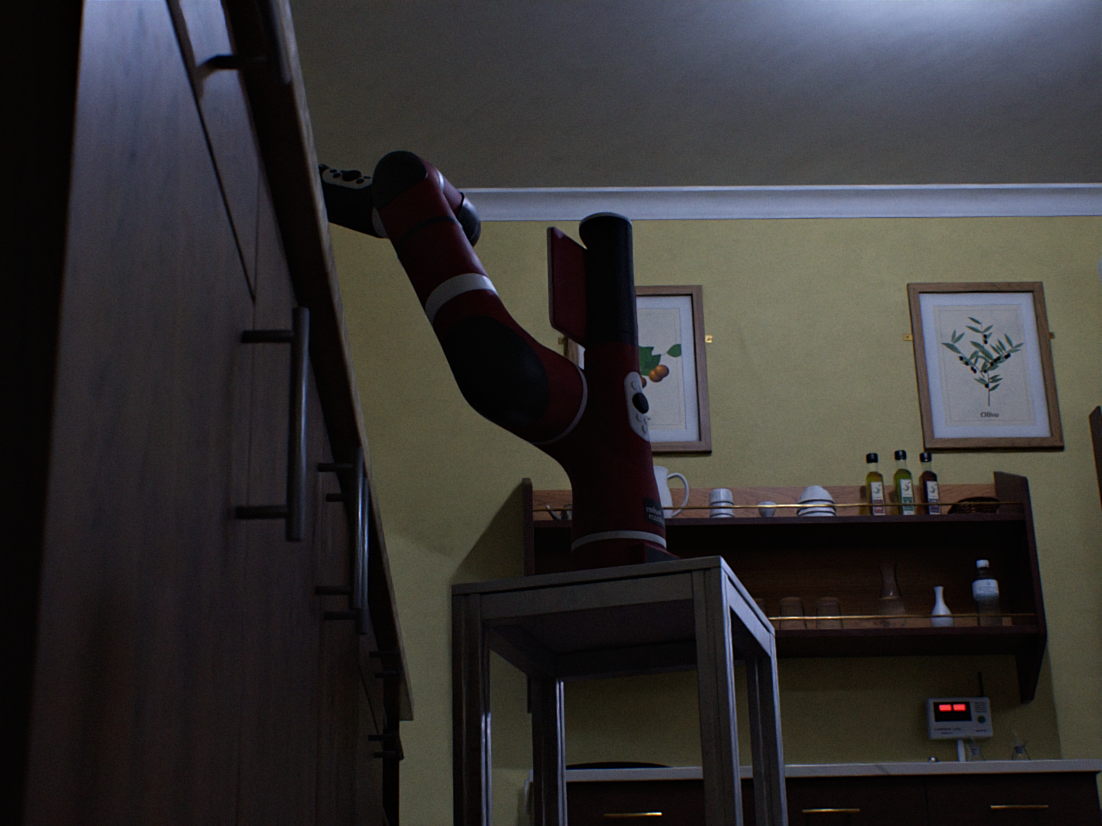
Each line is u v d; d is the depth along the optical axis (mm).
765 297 5304
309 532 1702
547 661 2685
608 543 2514
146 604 870
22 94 725
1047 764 4341
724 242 5363
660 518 2562
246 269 1265
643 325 5251
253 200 1308
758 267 5337
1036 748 4858
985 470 5134
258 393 1322
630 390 2626
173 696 942
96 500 759
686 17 4522
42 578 656
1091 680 4928
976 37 4640
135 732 838
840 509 5056
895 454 4981
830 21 4555
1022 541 4848
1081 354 5271
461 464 5092
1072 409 5208
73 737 711
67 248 703
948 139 5128
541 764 2674
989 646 4843
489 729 2371
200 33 1065
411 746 4808
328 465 1805
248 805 1236
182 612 974
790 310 5291
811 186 5362
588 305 2688
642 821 4277
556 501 5039
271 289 1415
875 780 4328
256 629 1292
